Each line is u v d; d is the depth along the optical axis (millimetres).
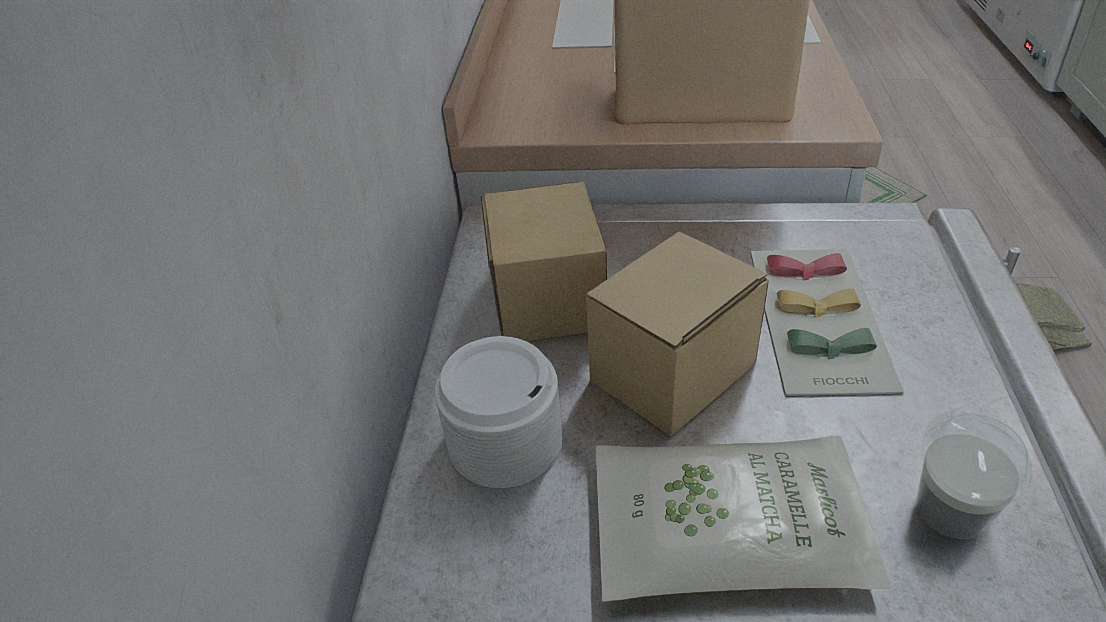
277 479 472
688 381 606
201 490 385
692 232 842
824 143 874
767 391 665
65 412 289
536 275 679
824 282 762
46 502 278
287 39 482
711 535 517
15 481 263
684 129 910
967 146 2540
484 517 588
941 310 726
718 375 641
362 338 627
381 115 671
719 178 915
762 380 674
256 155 444
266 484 457
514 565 556
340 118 575
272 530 464
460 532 579
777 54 857
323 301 545
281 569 476
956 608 508
